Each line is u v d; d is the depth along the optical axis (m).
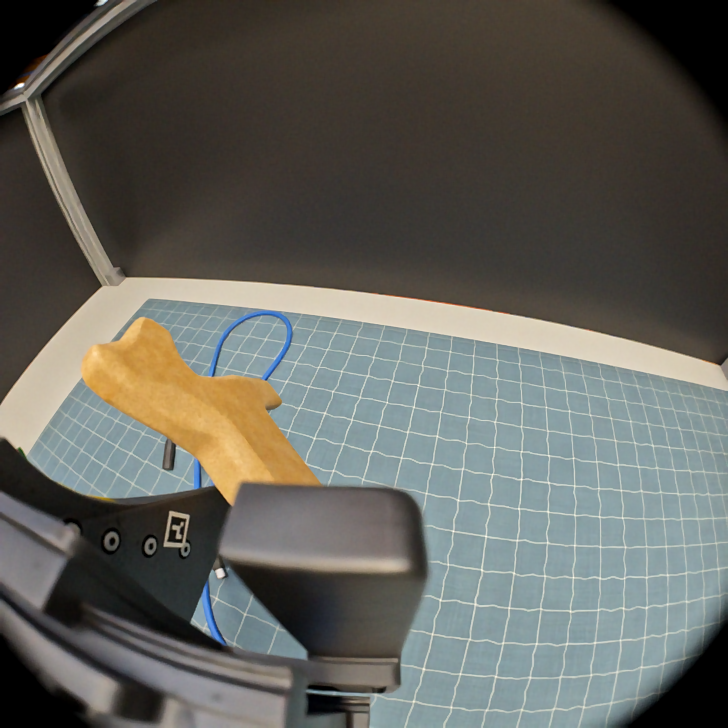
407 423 0.354
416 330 0.452
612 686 0.134
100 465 0.331
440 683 0.178
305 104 0.309
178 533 0.092
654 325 0.374
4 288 0.394
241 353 0.447
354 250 0.465
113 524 0.064
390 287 0.499
